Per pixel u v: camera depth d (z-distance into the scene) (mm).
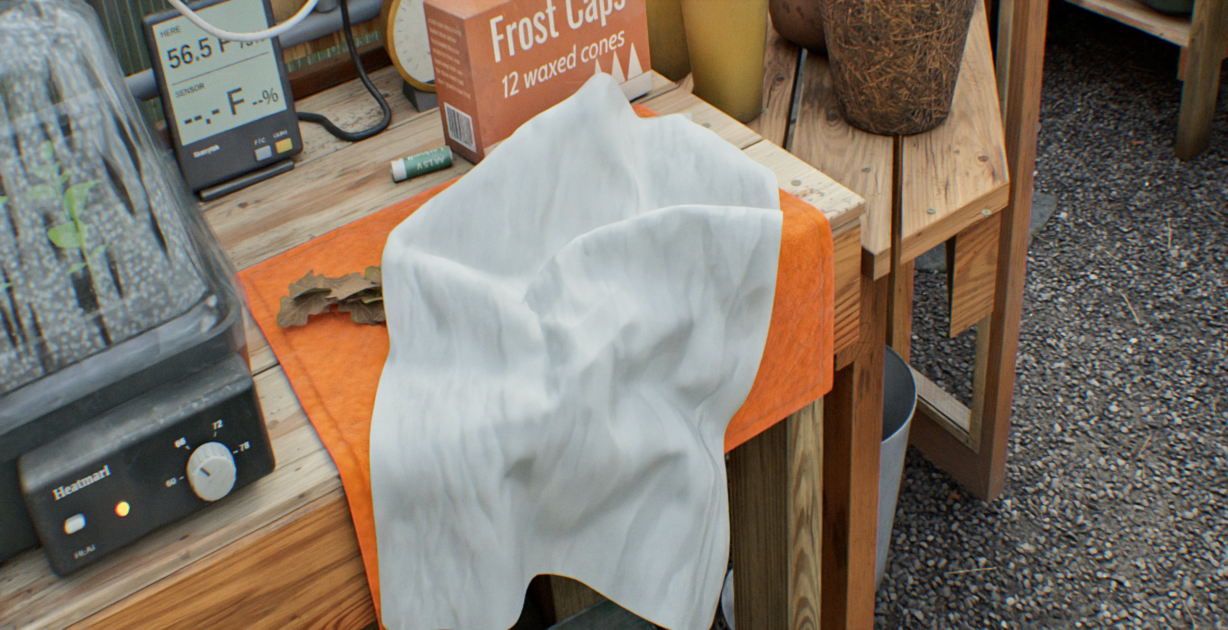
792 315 787
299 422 669
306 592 645
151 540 601
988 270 927
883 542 1571
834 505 1046
